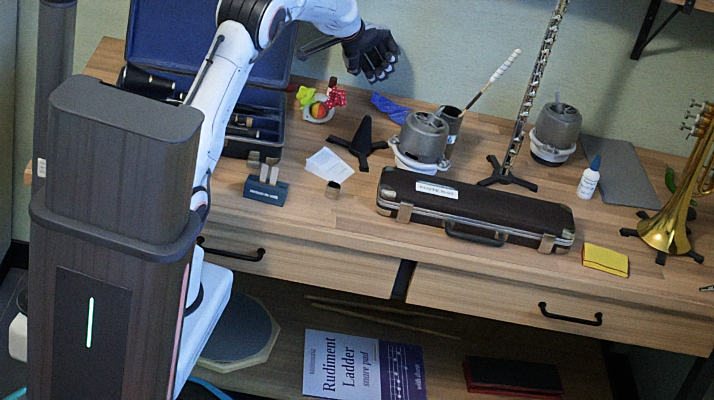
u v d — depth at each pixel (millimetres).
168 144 1269
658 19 2291
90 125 1278
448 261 1920
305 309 2592
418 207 1953
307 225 1895
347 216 1947
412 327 2604
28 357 1515
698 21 2289
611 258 1996
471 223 1964
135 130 1268
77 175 1323
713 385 2292
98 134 1282
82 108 1282
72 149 1303
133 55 2177
